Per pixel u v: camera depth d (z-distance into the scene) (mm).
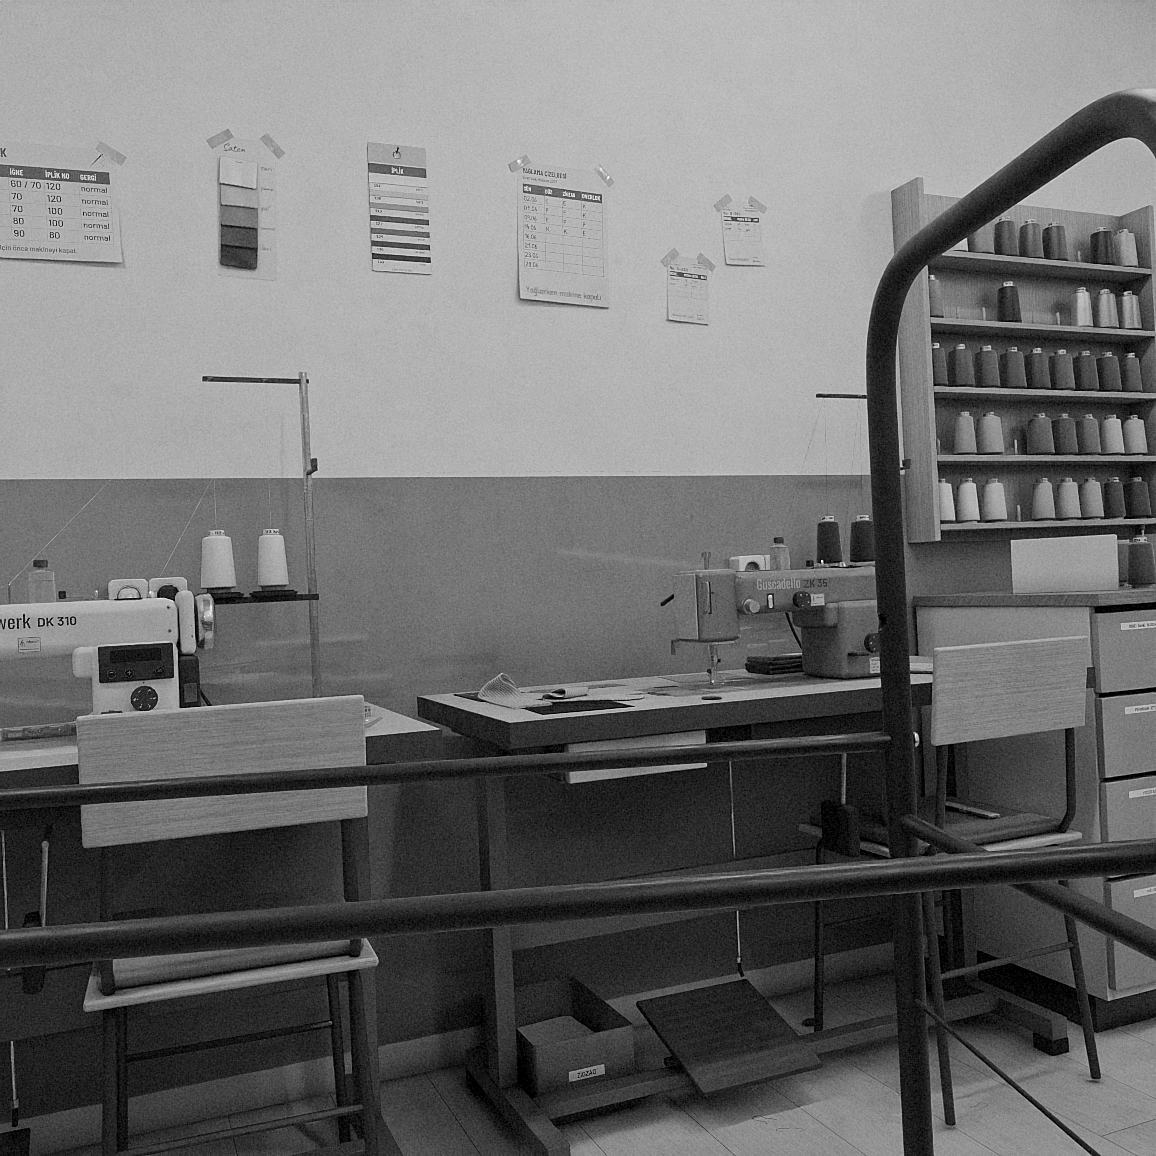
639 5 2495
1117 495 2918
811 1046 2134
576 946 2383
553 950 2363
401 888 2240
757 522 2581
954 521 2795
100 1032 2022
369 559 2231
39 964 565
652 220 2494
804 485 2634
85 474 2034
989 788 2522
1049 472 2920
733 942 2531
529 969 2341
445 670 2286
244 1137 2008
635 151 2482
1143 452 2943
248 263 2148
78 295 2036
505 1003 2005
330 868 2187
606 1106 2032
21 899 1977
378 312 2250
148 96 2091
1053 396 2824
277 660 2157
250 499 2145
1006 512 2860
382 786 2230
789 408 2622
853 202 2707
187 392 2105
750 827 2555
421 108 2294
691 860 2494
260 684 2144
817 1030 2248
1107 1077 2084
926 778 2716
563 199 2411
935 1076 2121
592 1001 2232
